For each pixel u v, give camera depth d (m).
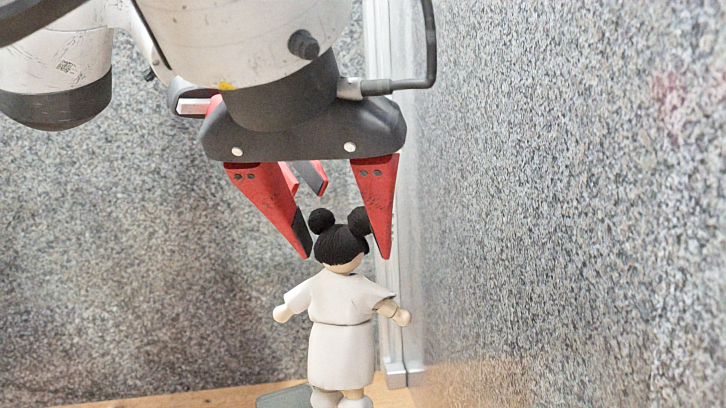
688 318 0.280
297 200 0.982
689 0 0.262
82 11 0.536
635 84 0.306
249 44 0.279
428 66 0.327
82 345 0.992
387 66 0.924
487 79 0.516
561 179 0.395
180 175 0.952
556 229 0.408
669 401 0.300
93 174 0.937
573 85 0.369
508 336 0.516
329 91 0.334
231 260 0.990
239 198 0.970
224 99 0.334
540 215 0.432
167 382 1.021
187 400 1.006
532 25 0.419
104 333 0.992
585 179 0.364
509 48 0.463
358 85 0.337
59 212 0.943
